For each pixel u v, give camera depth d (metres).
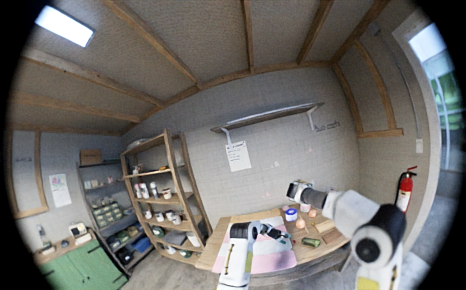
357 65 0.533
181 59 0.727
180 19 0.360
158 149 1.324
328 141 0.986
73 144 0.497
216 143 1.187
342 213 0.116
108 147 1.207
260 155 1.113
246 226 0.314
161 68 0.730
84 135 0.718
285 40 0.684
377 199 0.494
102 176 0.970
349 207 0.108
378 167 0.550
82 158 0.569
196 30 0.491
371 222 0.052
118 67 0.448
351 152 0.917
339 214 0.122
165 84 0.970
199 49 0.684
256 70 1.083
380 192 0.470
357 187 0.873
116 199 1.104
